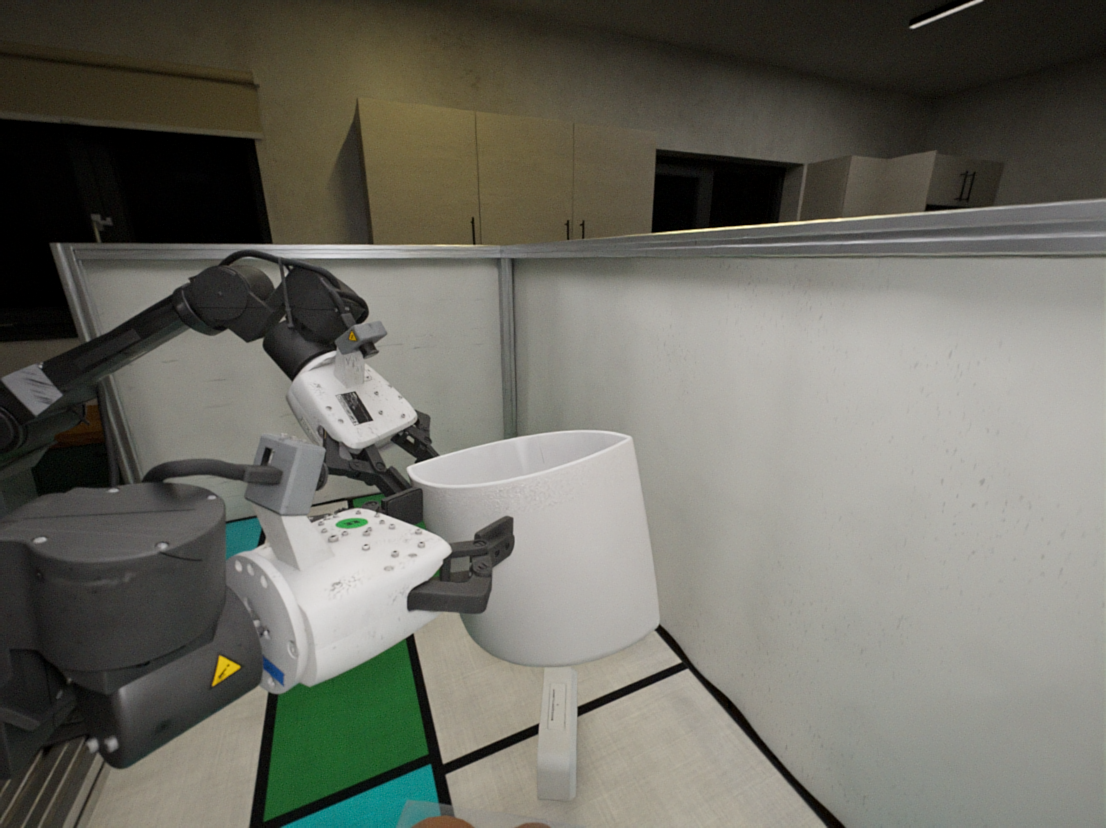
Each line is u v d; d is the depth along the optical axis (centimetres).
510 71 253.2
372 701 67.0
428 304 118.6
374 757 59.4
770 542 56.1
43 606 16.2
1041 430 32.6
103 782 56.2
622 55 274.6
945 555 39.3
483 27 242.4
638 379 75.9
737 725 63.3
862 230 38.2
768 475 55.2
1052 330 31.5
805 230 42.7
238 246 96.4
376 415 48.3
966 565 37.9
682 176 329.6
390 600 25.7
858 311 42.7
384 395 50.8
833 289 44.6
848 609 47.7
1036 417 32.8
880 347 41.4
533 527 38.9
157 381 99.8
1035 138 334.2
